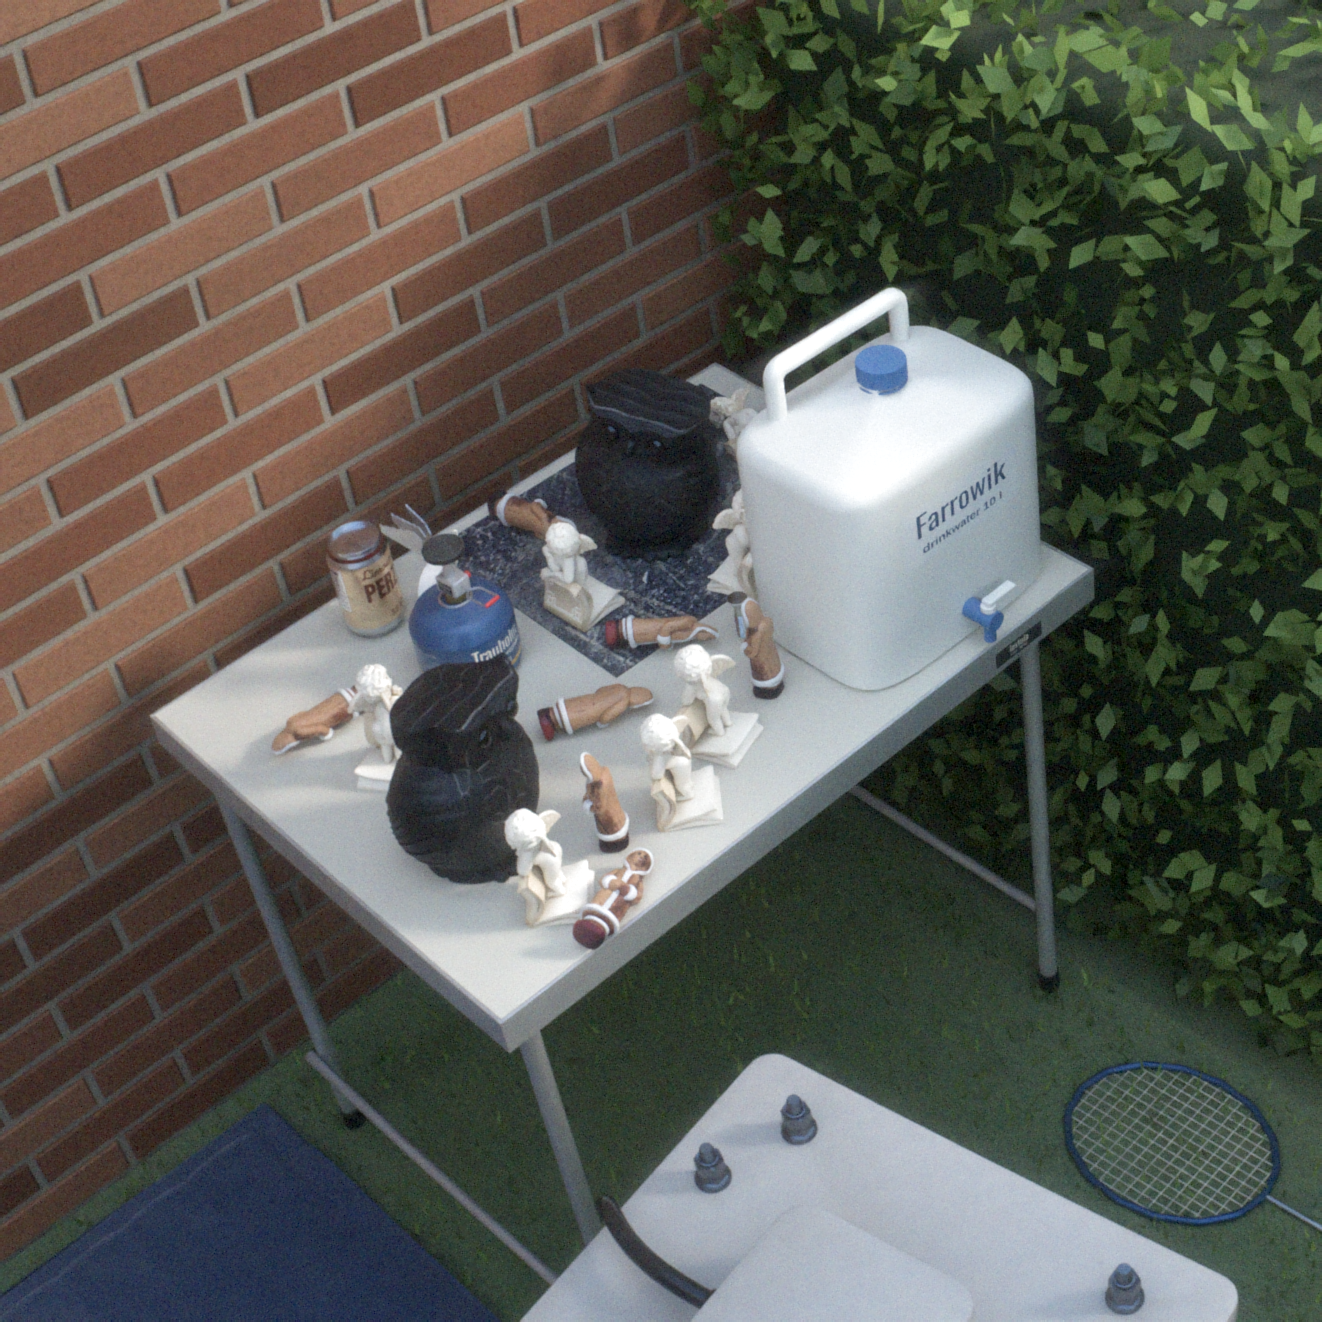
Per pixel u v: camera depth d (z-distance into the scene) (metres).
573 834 2.123
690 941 2.921
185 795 2.468
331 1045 2.583
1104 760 2.760
